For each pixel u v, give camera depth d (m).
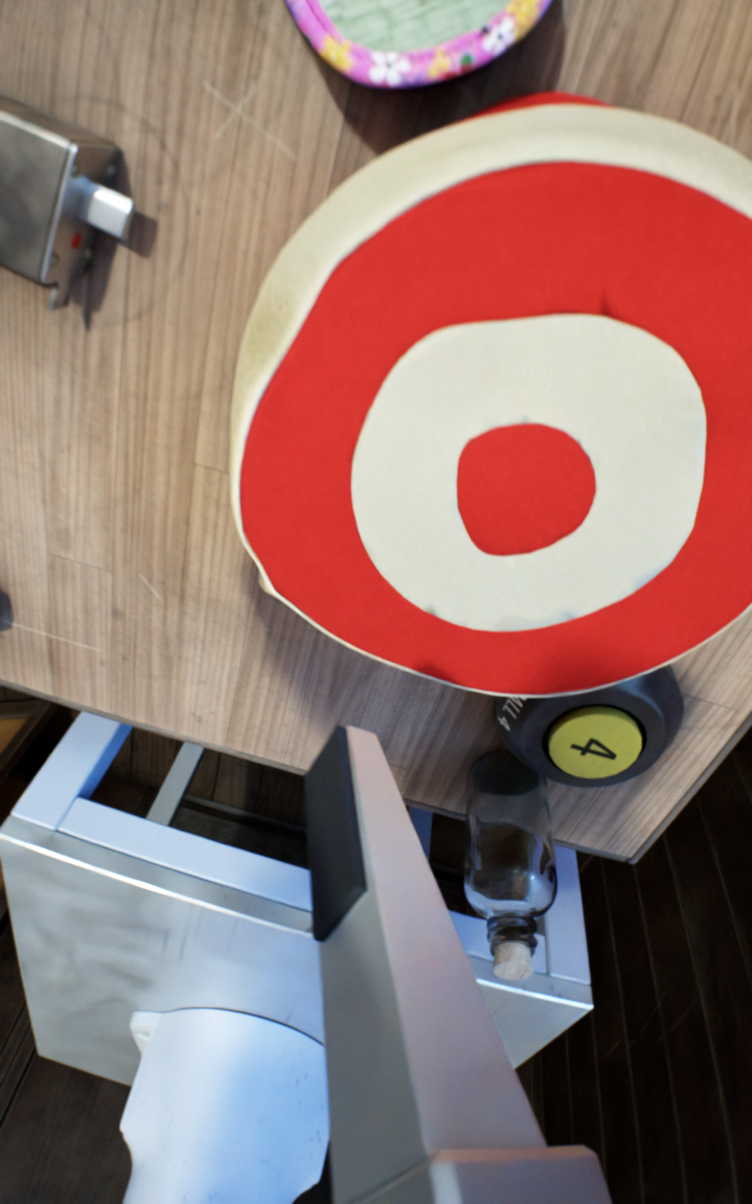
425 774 0.332
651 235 0.137
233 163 0.194
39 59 0.180
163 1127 0.394
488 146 0.135
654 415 0.157
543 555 0.180
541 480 0.167
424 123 0.181
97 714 0.340
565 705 0.259
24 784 1.360
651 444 0.162
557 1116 1.070
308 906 0.387
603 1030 1.035
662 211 0.134
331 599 0.193
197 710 0.328
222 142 0.190
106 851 0.374
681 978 0.885
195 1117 0.394
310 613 0.197
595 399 0.156
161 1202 0.352
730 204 0.132
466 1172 0.053
